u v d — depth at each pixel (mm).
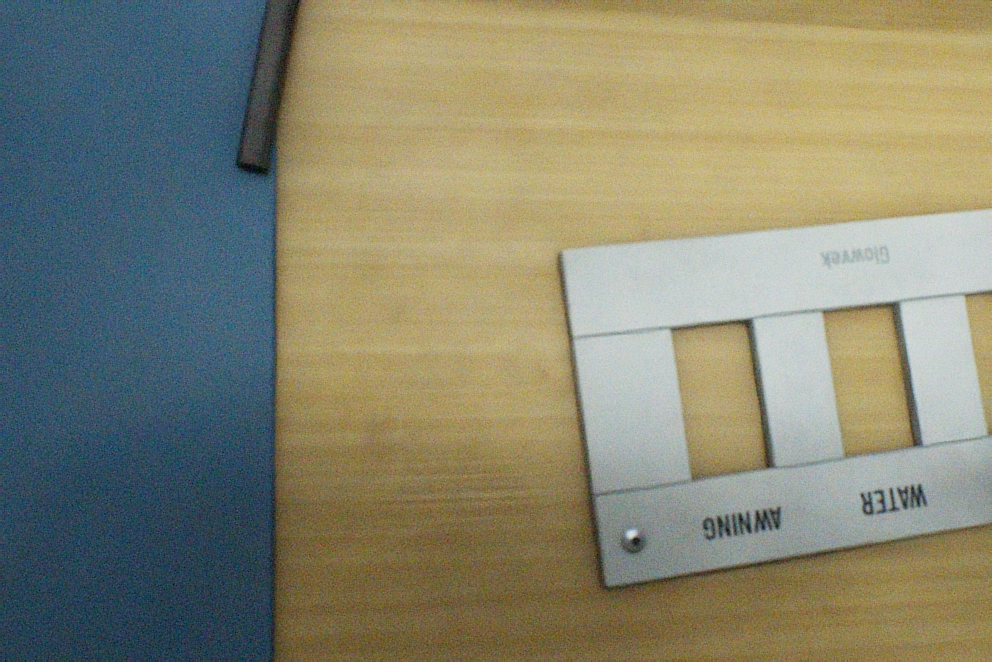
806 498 206
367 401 195
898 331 217
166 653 180
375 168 201
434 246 201
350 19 203
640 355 203
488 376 200
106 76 190
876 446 215
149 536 182
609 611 199
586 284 202
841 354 215
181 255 189
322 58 201
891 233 217
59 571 178
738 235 210
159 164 190
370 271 198
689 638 202
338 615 189
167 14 194
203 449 185
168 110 191
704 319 206
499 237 204
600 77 212
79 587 179
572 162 209
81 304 184
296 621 188
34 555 178
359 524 192
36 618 177
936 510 211
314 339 195
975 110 229
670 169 213
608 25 214
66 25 190
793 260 212
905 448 214
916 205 223
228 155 193
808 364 209
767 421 207
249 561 185
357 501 192
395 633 191
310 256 196
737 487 203
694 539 200
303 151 198
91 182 187
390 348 197
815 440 208
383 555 192
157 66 192
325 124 200
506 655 194
